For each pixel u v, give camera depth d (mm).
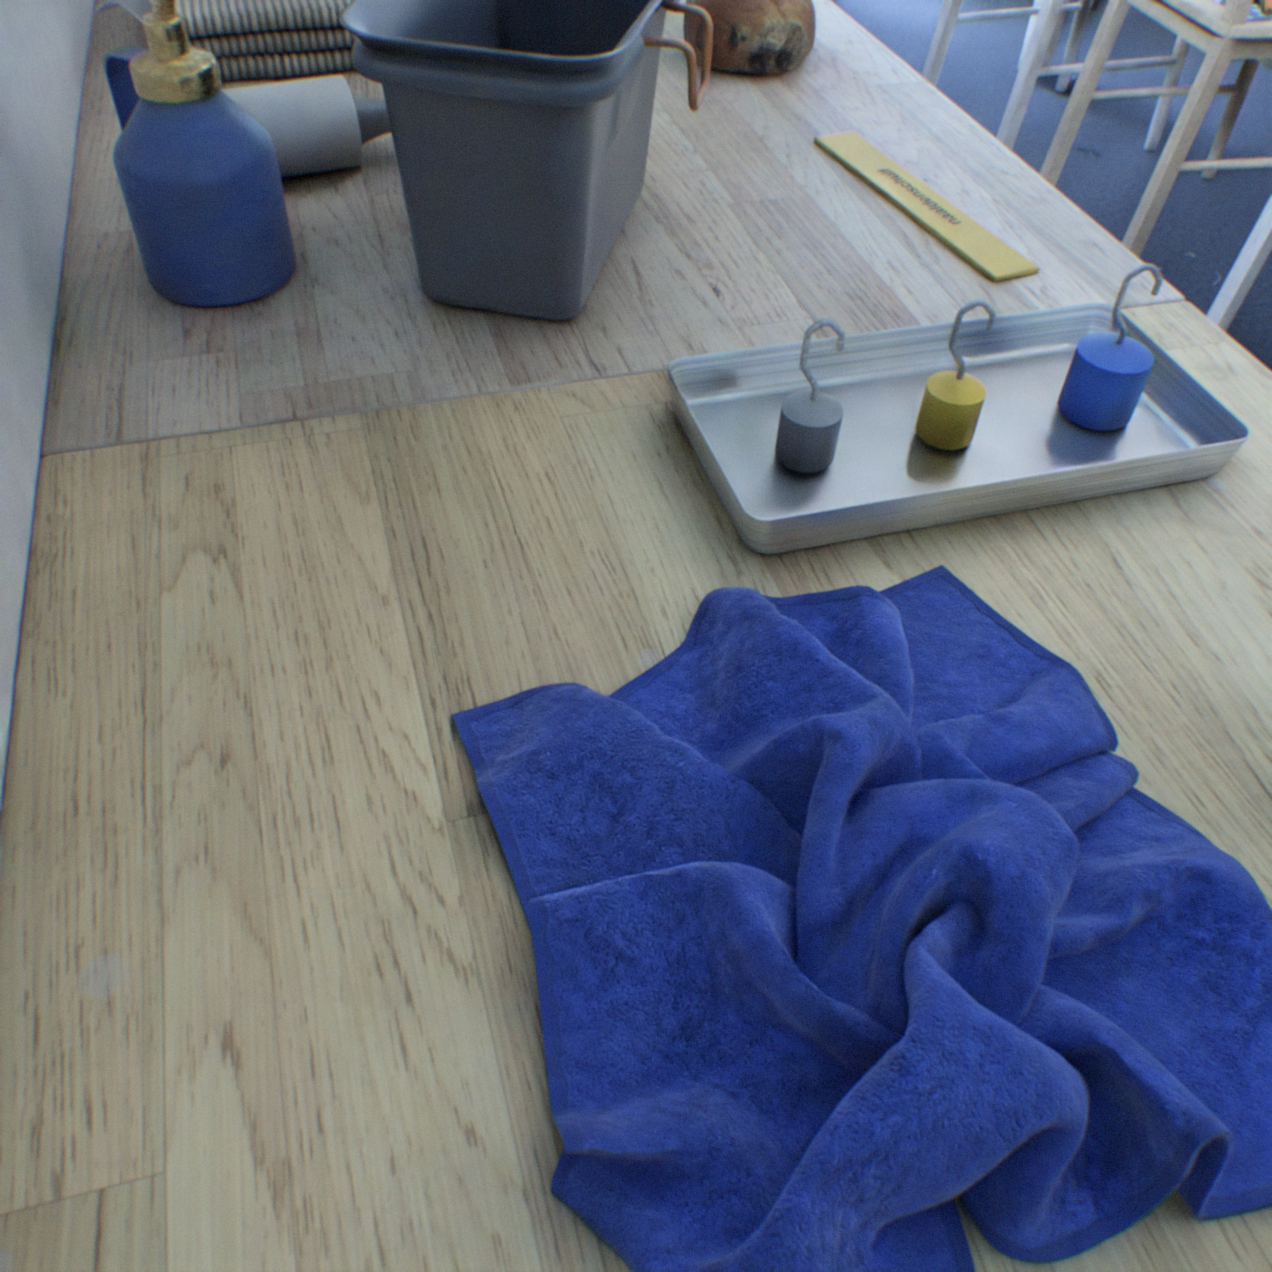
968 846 311
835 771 341
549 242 552
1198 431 530
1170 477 506
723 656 413
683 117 782
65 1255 282
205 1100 310
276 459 506
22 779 382
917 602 452
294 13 782
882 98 818
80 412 525
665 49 872
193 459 504
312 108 667
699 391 541
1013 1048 271
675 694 415
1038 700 396
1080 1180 298
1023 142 2636
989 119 2724
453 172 536
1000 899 306
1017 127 2465
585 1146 283
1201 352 594
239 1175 297
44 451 505
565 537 476
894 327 600
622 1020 324
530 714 400
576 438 524
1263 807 391
